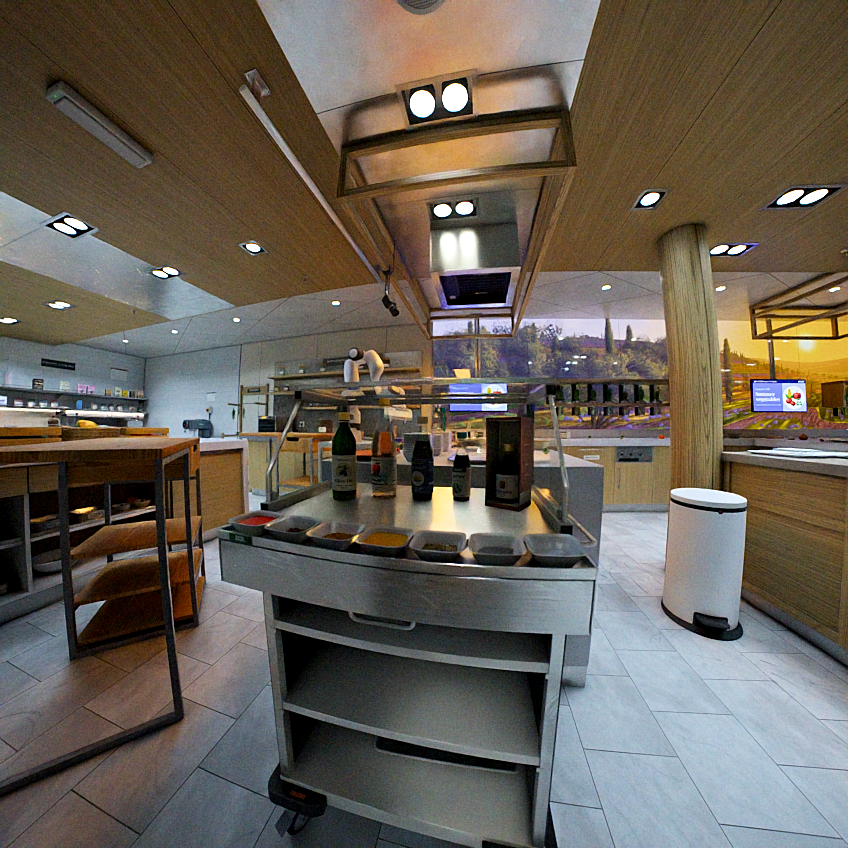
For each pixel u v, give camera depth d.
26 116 0.857
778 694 0.785
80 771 0.579
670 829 0.507
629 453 3.067
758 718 0.720
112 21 0.651
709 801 0.546
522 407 3.715
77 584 1.313
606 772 0.638
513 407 3.738
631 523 2.715
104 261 1.850
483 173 1.040
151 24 0.671
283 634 0.587
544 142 1.128
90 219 1.426
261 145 1.122
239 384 4.645
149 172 1.182
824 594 0.926
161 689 0.847
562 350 3.625
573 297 2.971
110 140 0.955
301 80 0.874
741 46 0.701
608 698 0.865
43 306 2.461
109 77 0.784
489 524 0.545
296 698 0.558
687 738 0.697
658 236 1.690
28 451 0.586
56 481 1.223
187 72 0.806
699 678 0.894
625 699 0.853
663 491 2.972
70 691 0.783
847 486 0.870
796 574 1.041
